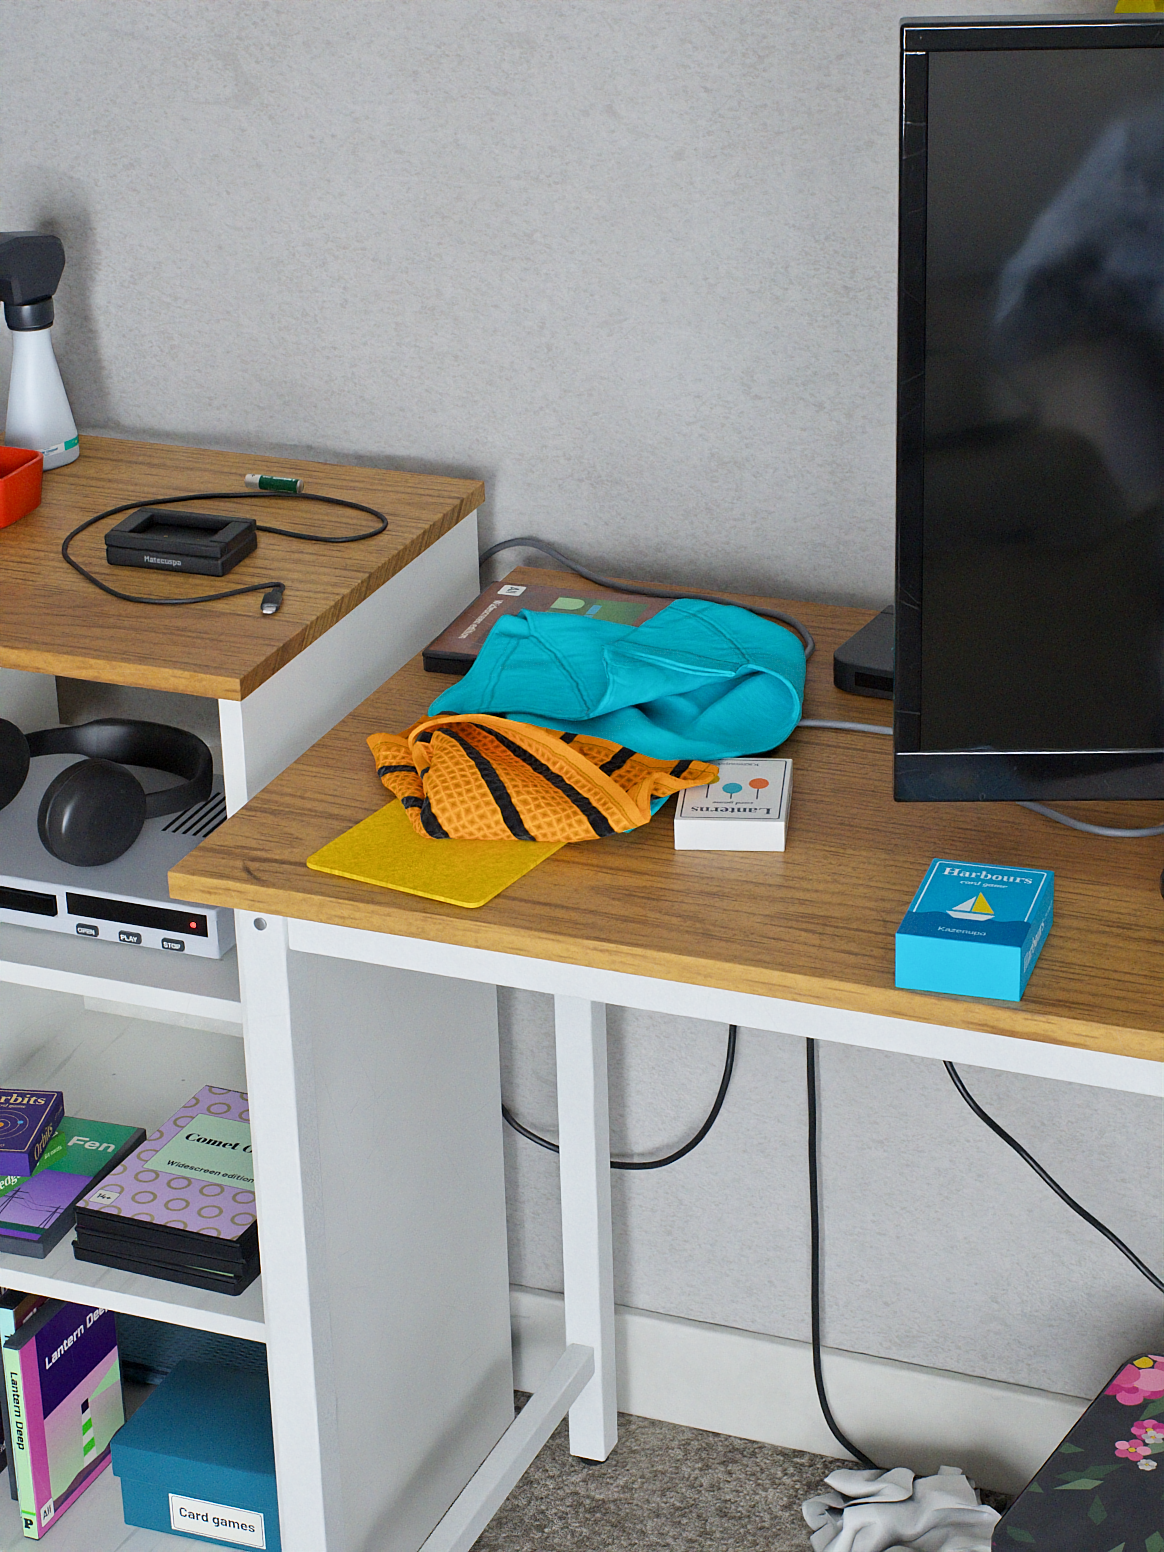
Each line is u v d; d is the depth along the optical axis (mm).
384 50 2562
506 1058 2867
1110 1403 2537
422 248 2612
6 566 2486
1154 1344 2740
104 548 2512
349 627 2448
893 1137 2757
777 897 2129
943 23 1918
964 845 2185
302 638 2371
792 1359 2857
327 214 2631
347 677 2456
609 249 2556
